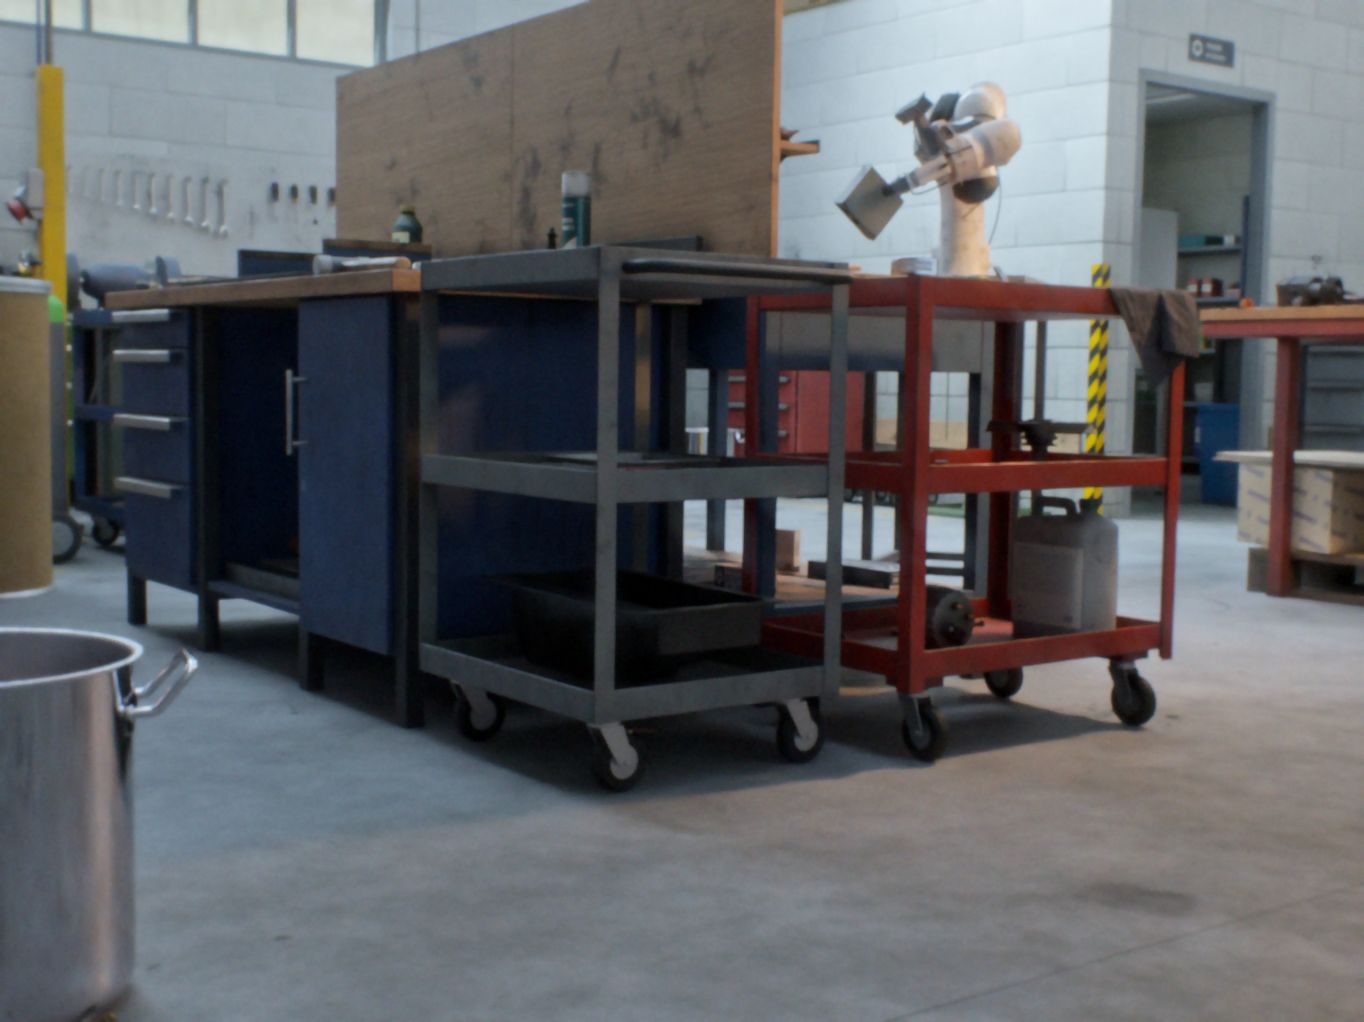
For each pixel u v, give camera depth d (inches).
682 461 120.42
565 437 133.93
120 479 168.86
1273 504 209.96
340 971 75.08
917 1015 71.04
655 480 105.12
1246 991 74.40
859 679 149.24
